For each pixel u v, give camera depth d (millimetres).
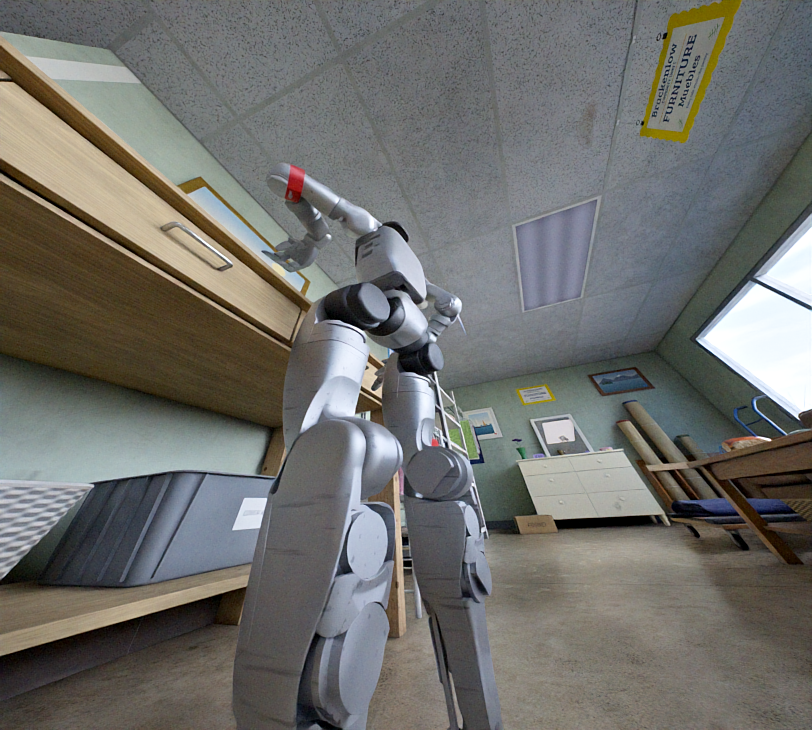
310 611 156
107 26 1075
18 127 311
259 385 782
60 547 483
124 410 735
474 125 1420
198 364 660
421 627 625
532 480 2875
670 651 467
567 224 1965
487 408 4033
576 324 3085
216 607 754
